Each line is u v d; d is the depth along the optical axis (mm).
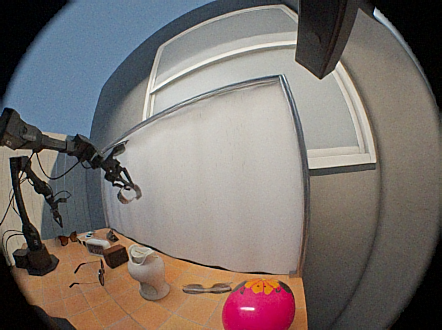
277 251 321
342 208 306
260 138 355
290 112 303
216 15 510
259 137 357
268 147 344
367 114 245
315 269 325
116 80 1073
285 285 145
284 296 118
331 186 328
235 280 320
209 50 516
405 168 100
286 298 114
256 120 360
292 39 340
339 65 260
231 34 464
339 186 315
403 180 110
